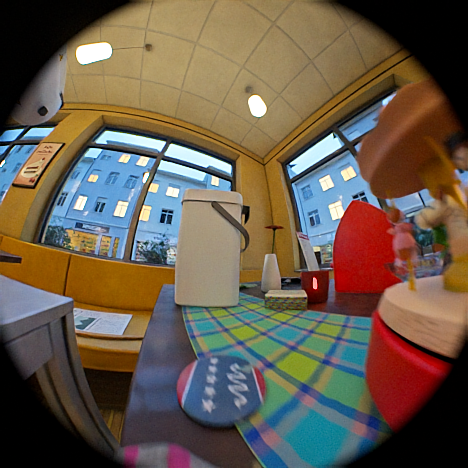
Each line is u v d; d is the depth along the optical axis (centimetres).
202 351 7.6
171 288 33.5
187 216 23.3
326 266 105.9
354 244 20.3
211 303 19.8
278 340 9.1
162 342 7.8
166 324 11.5
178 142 137.4
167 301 20.5
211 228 23.6
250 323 13.7
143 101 82.6
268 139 166.4
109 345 20.4
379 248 14.7
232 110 119.8
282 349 7.5
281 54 40.2
